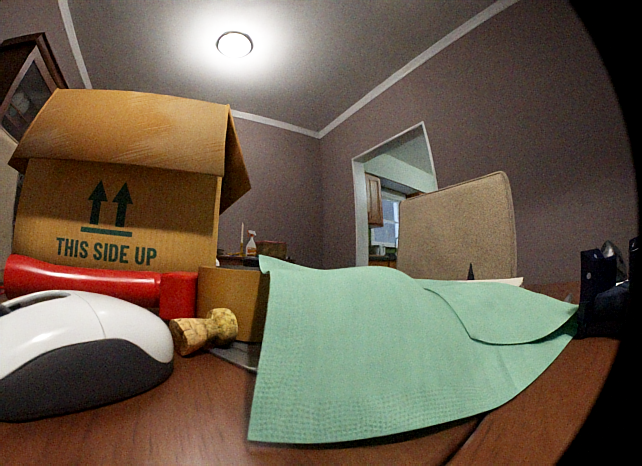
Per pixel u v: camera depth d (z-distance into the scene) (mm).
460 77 1150
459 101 1215
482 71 931
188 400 73
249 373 103
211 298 160
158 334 87
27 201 235
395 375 54
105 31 1422
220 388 86
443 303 99
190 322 122
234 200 423
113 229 274
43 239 239
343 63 1857
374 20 1270
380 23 1281
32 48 684
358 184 2529
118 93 296
